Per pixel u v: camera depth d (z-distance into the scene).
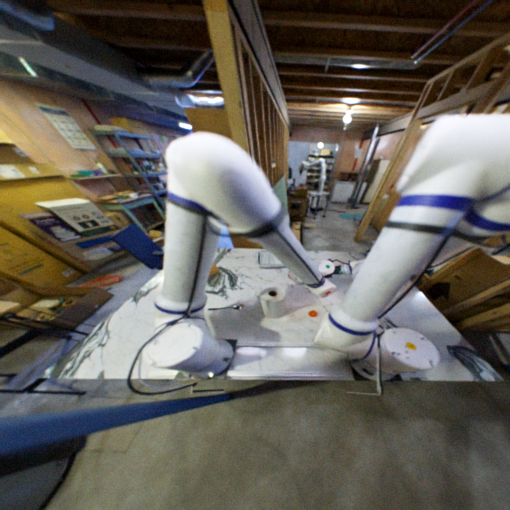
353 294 0.425
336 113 3.299
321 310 0.914
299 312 0.896
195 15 1.040
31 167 1.622
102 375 0.610
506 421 1.094
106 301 1.792
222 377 0.601
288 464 0.902
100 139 2.429
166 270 0.421
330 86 2.005
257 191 0.231
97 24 1.299
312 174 7.730
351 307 0.438
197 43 1.344
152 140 3.203
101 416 0.330
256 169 0.226
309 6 1.012
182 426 1.009
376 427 1.042
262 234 0.294
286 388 1.197
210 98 2.639
